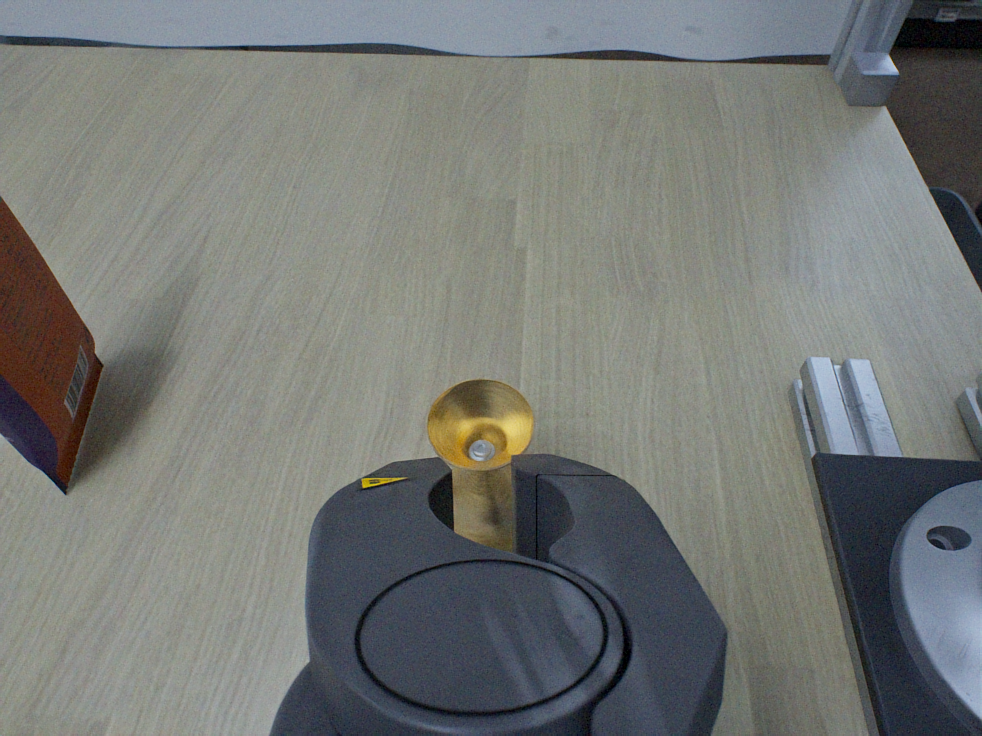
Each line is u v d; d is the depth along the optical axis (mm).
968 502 247
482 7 522
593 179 450
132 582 284
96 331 371
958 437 324
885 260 399
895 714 218
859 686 254
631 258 403
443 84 525
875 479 270
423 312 378
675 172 454
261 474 316
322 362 356
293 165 463
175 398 343
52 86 530
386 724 84
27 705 256
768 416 332
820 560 287
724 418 332
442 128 488
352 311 379
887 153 464
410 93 518
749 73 531
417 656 94
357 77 533
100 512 304
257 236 418
